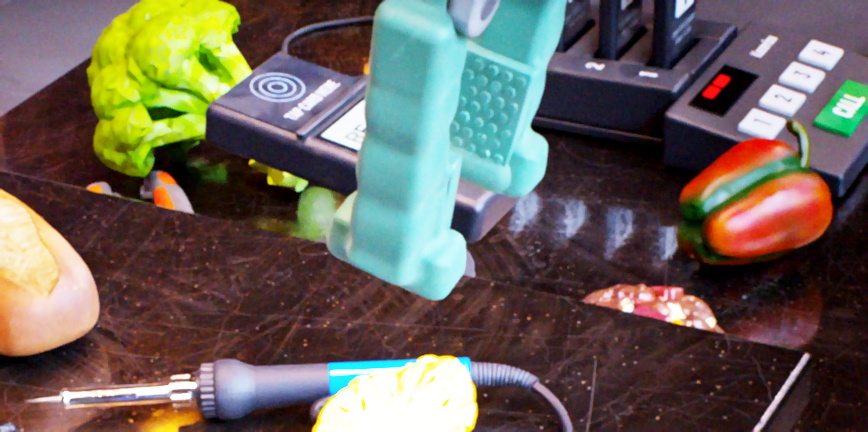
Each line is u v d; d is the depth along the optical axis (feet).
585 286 3.797
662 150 4.136
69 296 2.841
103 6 11.787
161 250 3.159
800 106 4.139
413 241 1.529
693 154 4.094
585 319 2.857
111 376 2.851
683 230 3.734
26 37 11.490
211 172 4.371
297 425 2.697
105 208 3.303
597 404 2.669
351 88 3.721
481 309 2.909
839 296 3.677
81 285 2.861
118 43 4.132
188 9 4.137
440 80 1.386
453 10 1.357
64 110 4.730
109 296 3.049
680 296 3.533
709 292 3.734
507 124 1.646
